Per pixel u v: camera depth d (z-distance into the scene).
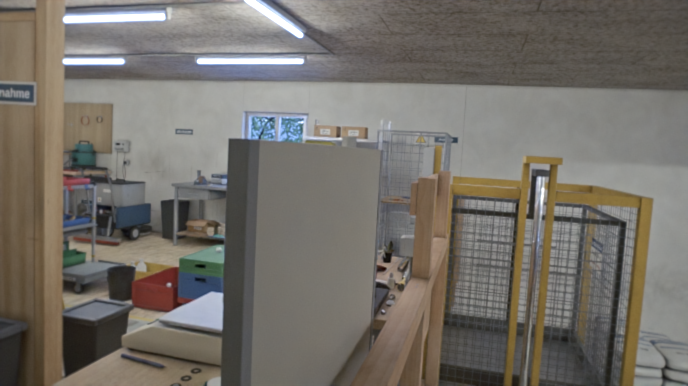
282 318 0.673
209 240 6.931
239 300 0.550
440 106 6.088
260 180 0.573
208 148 6.980
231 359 0.557
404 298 1.492
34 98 2.084
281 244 0.651
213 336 1.145
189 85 6.999
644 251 2.558
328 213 0.849
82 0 3.168
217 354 1.142
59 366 2.247
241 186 0.540
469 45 3.881
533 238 2.622
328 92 6.459
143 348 1.197
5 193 2.162
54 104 2.119
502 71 4.944
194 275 3.813
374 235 1.259
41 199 2.110
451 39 3.718
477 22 3.204
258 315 0.595
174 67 5.869
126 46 4.680
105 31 4.062
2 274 2.196
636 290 2.579
